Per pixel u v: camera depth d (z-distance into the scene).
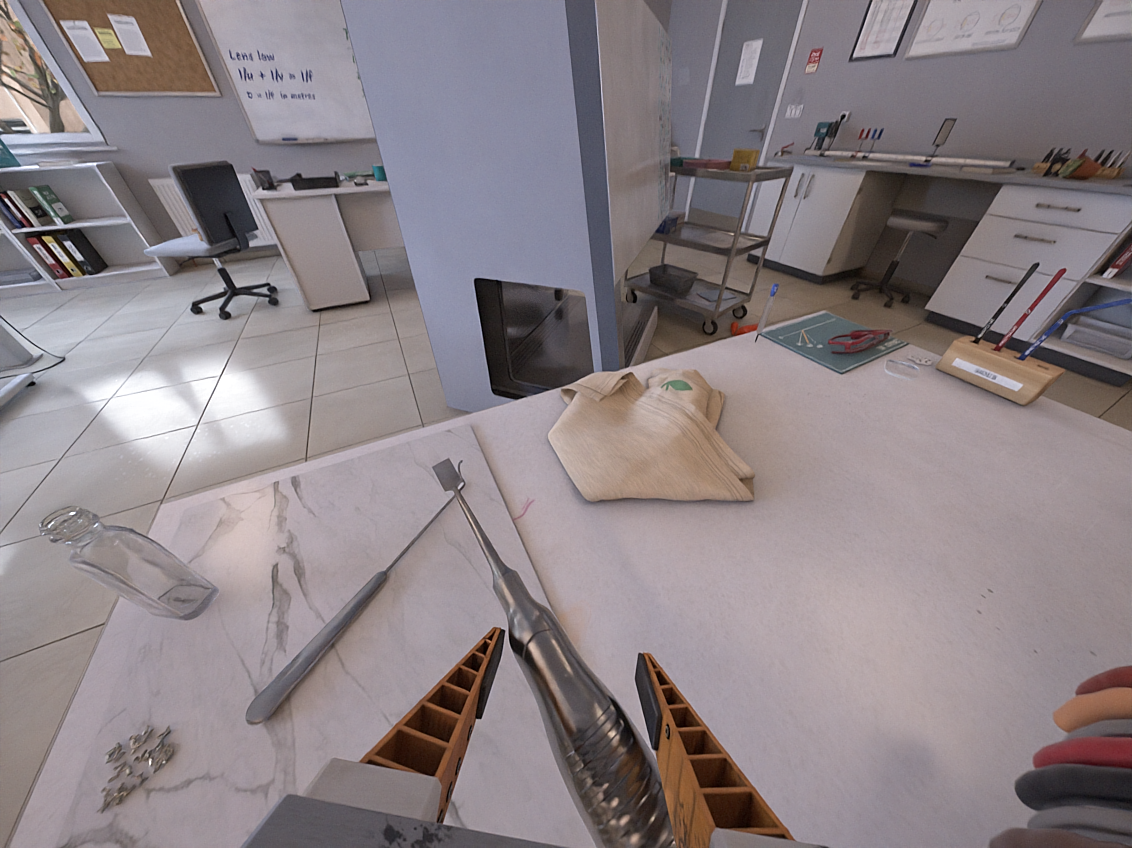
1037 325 1.944
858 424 0.433
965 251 2.112
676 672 0.237
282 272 3.261
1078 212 1.724
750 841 0.069
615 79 0.888
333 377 1.887
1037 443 0.406
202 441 1.504
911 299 2.724
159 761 0.200
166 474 1.359
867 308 2.586
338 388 1.807
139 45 2.622
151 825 0.181
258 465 1.396
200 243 2.286
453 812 0.186
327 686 0.228
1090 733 0.151
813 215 2.794
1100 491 0.351
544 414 0.449
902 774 0.197
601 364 1.246
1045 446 0.402
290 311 2.567
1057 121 2.042
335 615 0.257
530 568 0.290
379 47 0.907
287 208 2.172
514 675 0.233
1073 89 1.965
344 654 0.242
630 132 1.066
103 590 1.014
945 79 2.381
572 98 0.834
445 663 0.238
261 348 2.137
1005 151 2.244
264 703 0.216
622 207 1.060
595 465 0.358
